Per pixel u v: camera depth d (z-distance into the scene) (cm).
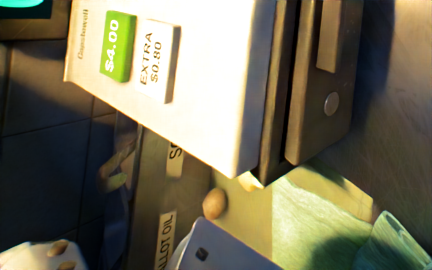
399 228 17.7
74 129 40.6
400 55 19.1
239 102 14.1
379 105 19.9
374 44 20.7
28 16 23.9
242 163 14.4
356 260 17.5
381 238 17.0
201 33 16.0
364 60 21.3
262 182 15.0
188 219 36.6
